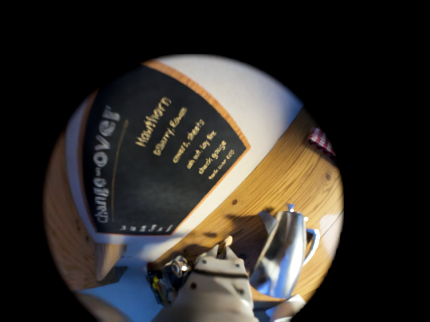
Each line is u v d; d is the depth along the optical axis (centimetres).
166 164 15.3
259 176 24.5
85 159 7.2
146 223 26.6
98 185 11.7
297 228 9.9
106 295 45.6
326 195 6.9
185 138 12.7
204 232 39.5
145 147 11.5
